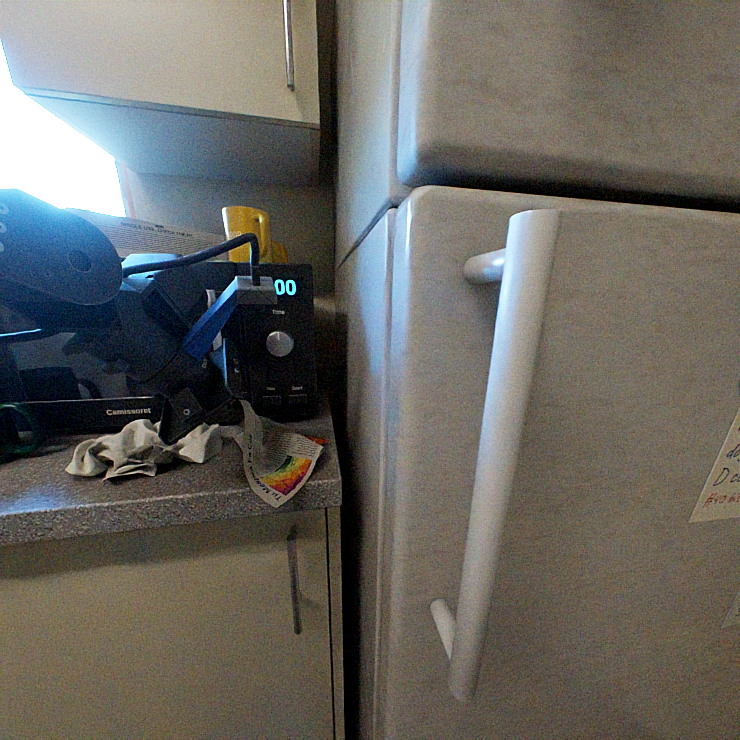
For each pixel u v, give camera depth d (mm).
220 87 465
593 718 402
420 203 174
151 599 401
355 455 499
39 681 404
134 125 514
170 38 438
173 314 286
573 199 192
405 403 212
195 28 440
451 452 227
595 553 298
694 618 376
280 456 394
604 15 162
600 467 264
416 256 182
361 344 384
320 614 468
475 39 154
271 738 533
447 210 176
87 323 228
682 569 337
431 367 203
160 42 437
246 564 414
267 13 450
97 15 417
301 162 644
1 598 360
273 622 454
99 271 213
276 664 482
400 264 200
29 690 406
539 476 252
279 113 488
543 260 132
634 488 281
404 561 252
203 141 563
